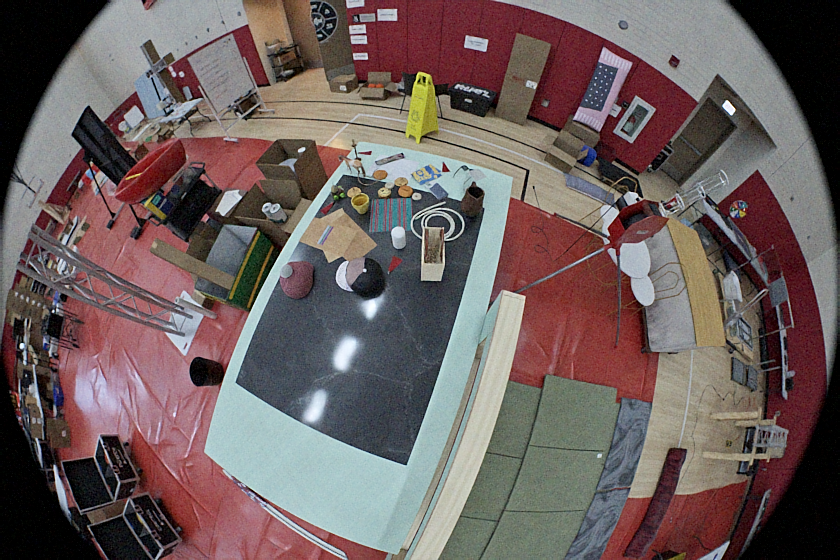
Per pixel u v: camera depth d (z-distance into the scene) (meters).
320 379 1.030
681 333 1.355
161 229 2.434
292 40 3.543
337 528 0.741
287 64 4.105
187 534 0.920
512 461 1.560
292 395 0.993
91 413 1.153
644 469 1.388
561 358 1.909
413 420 0.975
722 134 1.572
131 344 1.747
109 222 2.507
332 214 1.371
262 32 2.806
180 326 1.901
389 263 1.255
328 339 1.102
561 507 1.320
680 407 1.604
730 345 1.688
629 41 1.275
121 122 4.741
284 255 1.268
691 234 1.582
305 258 1.261
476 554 1.199
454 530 1.319
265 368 1.032
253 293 1.913
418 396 1.017
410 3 1.993
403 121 3.122
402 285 1.211
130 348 1.725
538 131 3.199
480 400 0.706
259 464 0.840
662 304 1.665
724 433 1.281
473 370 1.512
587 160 2.800
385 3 2.043
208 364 1.590
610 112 2.389
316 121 3.188
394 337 1.115
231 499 1.284
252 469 0.823
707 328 1.182
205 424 1.557
